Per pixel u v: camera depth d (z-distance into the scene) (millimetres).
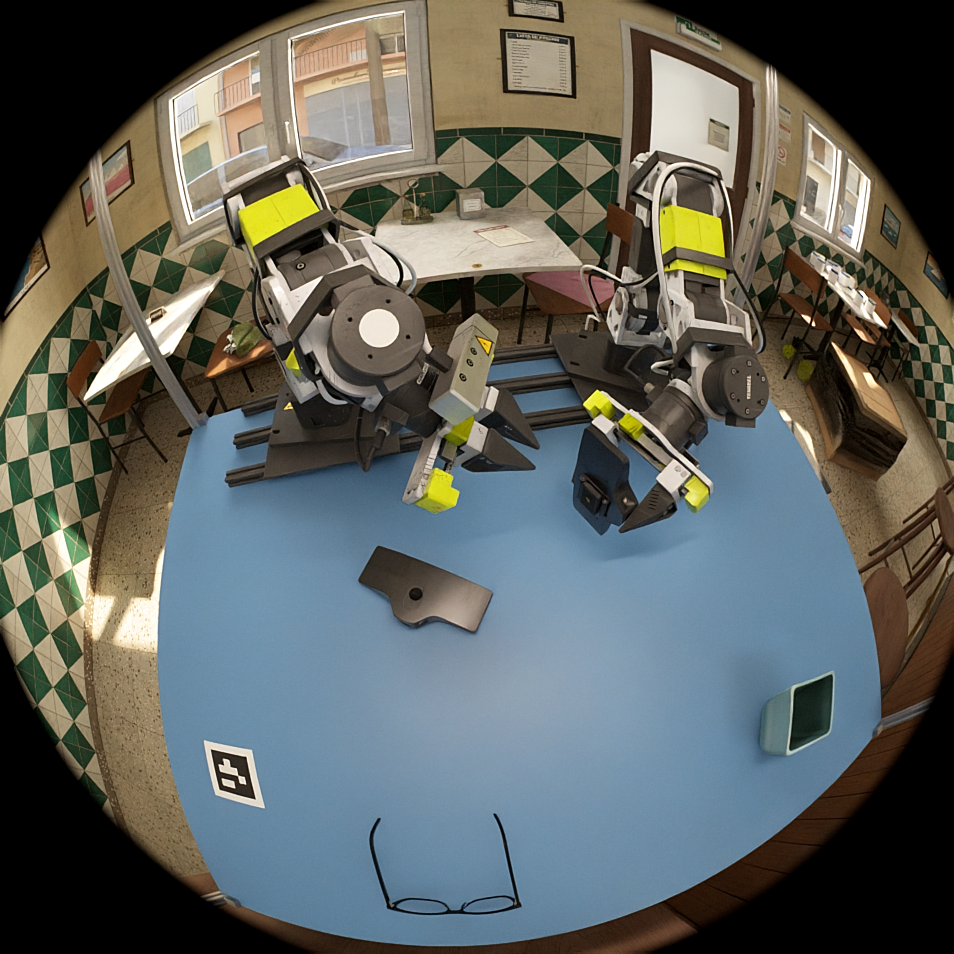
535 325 2170
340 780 317
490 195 1563
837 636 355
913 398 2003
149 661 1098
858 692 284
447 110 1132
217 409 1919
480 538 487
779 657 363
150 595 1281
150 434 1864
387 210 1543
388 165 1362
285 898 173
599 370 600
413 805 305
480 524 497
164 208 1044
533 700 375
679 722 342
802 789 223
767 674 353
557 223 1730
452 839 279
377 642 416
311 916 158
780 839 349
